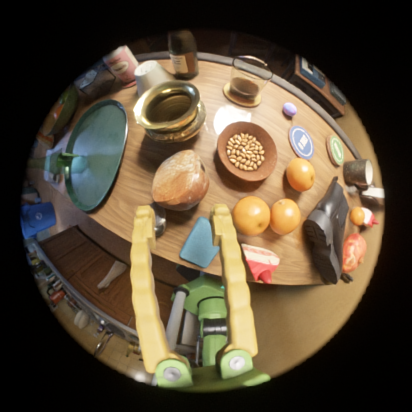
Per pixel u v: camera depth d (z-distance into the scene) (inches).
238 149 8.61
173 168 7.44
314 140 7.93
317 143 7.95
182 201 6.66
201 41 24.61
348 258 7.79
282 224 7.58
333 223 6.82
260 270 8.26
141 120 5.28
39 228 37.04
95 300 24.16
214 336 13.94
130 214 10.53
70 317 18.04
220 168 9.40
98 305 23.22
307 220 8.74
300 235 10.22
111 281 37.10
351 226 9.58
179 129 6.44
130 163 9.53
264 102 7.63
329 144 7.19
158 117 7.80
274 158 7.79
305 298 17.15
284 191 9.46
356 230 9.64
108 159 9.31
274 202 9.72
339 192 6.93
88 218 51.40
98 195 10.15
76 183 9.98
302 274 11.42
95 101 7.53
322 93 11.06
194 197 6.72
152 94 4.94
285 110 7.03
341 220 6.68
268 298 30.66
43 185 49.36
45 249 22.46
